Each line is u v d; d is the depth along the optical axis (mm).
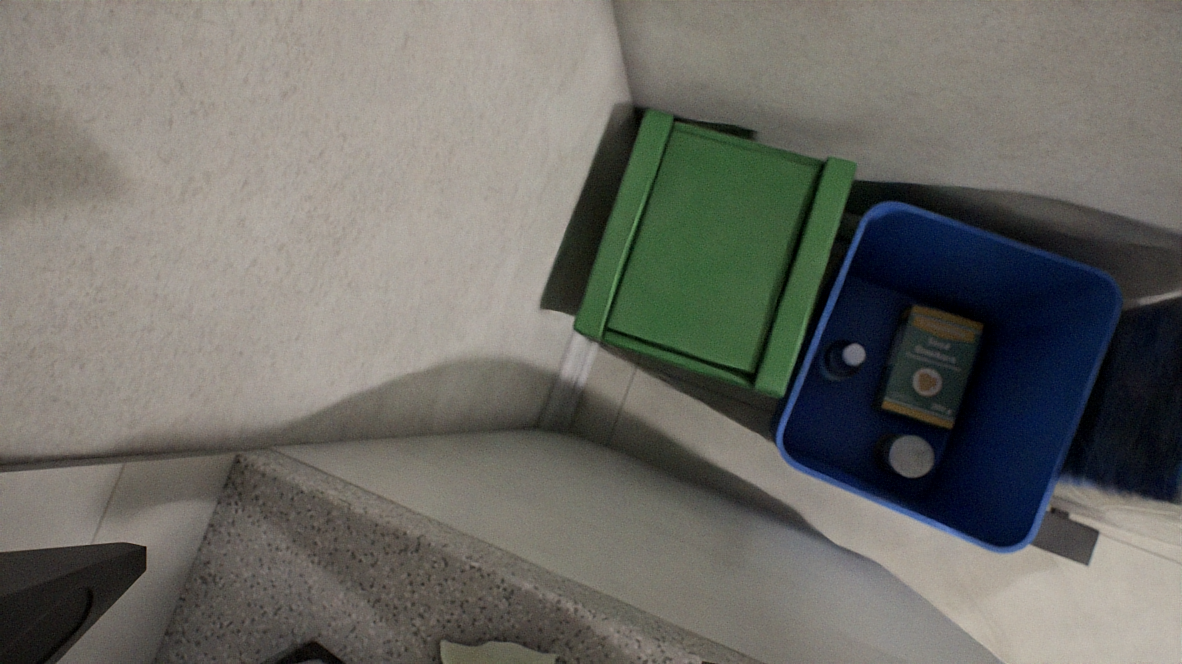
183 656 375
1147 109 603
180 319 322
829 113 813
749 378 824
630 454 1252
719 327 827
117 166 265
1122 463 745
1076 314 925
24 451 269
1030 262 895
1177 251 830
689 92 893
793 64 739
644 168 851
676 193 853
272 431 424
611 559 461
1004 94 656
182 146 290
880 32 634
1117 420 781
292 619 367
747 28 706
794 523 1163
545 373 1067
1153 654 1093
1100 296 874
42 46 225
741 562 626
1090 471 798
